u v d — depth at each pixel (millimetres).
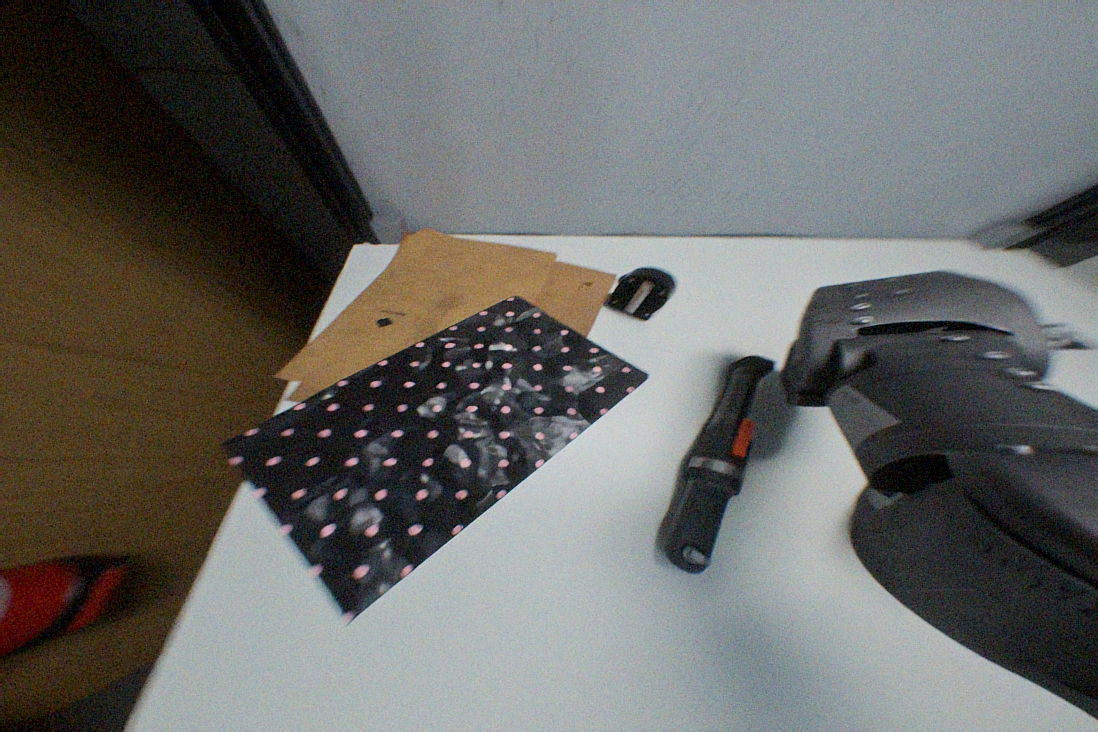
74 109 500
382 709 148
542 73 245
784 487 220
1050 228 395
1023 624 67
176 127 658
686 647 166
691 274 369
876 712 154
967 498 76
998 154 325
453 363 267
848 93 268
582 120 276
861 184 356
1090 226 561
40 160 460
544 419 241
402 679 154
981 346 128
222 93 615
